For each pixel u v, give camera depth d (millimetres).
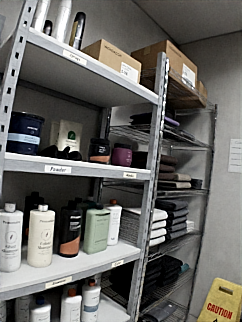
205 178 1712
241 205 1491
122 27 1406
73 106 1173
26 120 618
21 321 784
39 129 661
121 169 852
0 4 812
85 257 824
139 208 1307
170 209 1366
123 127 1309
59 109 1109
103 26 1279
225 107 1645
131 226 1194
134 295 982
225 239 1539
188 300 1664
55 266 709
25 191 1001
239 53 1579
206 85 1773
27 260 693
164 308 1544
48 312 714
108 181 1350
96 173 756
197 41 1857
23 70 816
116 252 918
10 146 615
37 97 1012
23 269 645
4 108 516
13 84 518
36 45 557
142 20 1563
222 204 1592
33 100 998
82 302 898
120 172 847
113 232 988
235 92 1593
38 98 1016
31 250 678
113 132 1383
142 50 1312
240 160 1527
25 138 622
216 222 1607
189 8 1449
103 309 1015
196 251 1687
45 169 610
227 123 1625
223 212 1579
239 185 1518
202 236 1621
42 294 1062
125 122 1496
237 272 1435
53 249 853
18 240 632
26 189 1005
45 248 687
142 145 1655
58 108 1105
